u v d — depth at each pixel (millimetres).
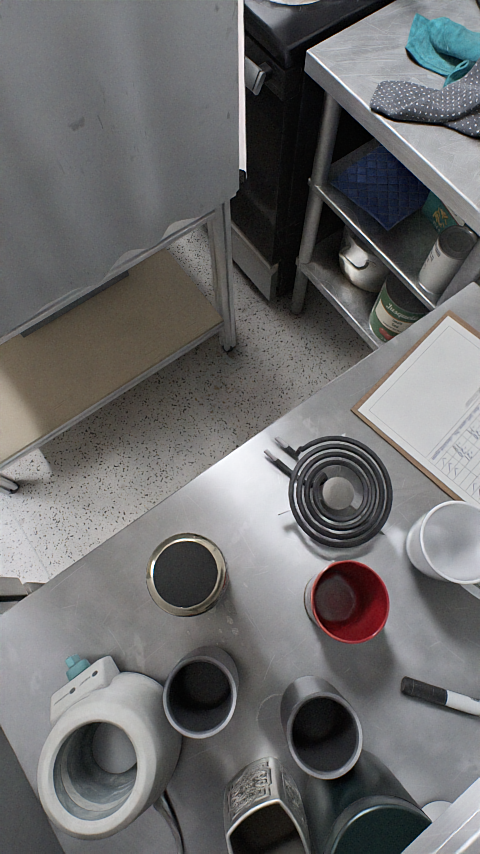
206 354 1741
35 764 583
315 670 612
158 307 1534
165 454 1629
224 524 667
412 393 720
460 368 731
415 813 427
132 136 774
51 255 872
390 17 957
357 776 496
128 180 839
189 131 837
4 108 627
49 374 1466
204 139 867
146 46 694
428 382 725
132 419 1668
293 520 668
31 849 612
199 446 1637
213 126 858
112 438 1647
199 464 1618
